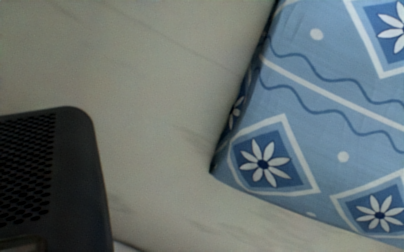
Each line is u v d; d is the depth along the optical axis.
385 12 0.251
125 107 0.289
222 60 0.275
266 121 0.267
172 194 0.314
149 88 0.283
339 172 0.274
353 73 0.264
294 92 0.265
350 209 0.284
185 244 0.332
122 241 0.332
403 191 0.278
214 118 0.290
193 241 0.330
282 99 0.265
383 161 0.274
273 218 0.320
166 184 0.311
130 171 0.308
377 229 0.291
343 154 0.272
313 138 0.269
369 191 0.277
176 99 0.286
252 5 0.261
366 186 0.276
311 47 0.260
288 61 0.262
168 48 0.272
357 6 0.251
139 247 0.334
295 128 0.268
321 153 0.271
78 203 0.120
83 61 0.277
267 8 0.261
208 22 0.265
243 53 0.272
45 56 0.277
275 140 0.269
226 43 0.270
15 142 0.155
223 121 0.291
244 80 0.277
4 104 0.290
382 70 0.263
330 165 0.273
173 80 0.281
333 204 0.284
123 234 0.330
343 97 0.267
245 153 0.274
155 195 0.315
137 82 0.282
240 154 0.275
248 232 0.326
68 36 0.271
